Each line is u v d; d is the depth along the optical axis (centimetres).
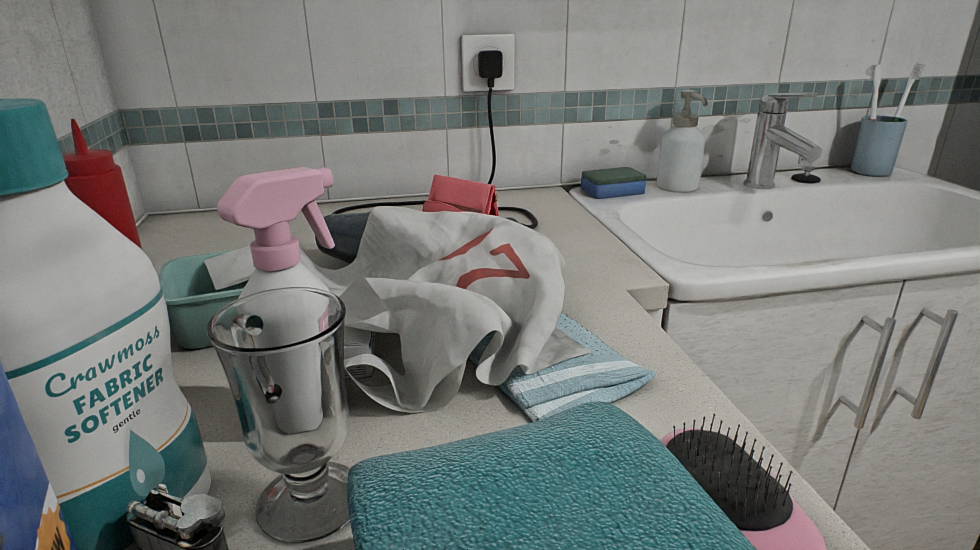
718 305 74.9
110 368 32.1
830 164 118.2
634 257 78.6
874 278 76.8
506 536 25.4
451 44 94.6
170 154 92.6
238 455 45.3
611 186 100.5
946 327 79.0
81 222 30.4
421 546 25.0
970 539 108.6
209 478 41.6
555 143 104.7
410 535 25.5
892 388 87.8
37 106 28.0
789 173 114.1
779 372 81.8
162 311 35.6
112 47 85.3
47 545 25.2
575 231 87.3
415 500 27.2
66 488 31.6
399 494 27.7
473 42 94.2
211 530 32.3
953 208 104.0
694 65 104.2
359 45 91.9
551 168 106.5
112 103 87.0
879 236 111.1
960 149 123.3
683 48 102.6
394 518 26.4
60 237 29.3
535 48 97.5
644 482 28.1
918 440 94.0
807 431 87.8
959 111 119.4
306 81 92.4
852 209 109.1
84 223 30.6
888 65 112.0
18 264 28.0
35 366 28.7
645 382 51.9
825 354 82.2
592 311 65.3
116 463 33.6
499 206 97.8
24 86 64.4
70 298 29.8
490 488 27.7
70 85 74.8
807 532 36.2
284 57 90.4
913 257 77.8
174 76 88.4
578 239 84.5
